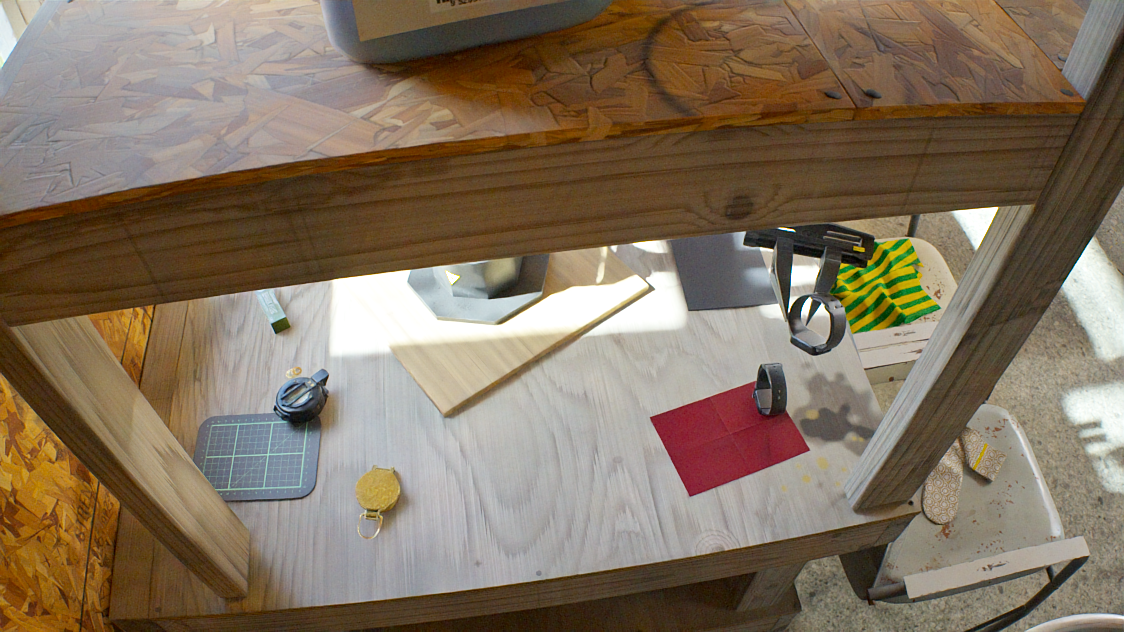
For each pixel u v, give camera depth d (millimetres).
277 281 488
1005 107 462
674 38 490
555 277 1189
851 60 480
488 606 961
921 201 523
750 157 469
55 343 540
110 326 1015
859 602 1877
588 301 1160
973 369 727
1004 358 722
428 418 1053
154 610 876
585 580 936
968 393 765
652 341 1131
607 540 947
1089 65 458
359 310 1166
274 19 515
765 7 518
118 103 461
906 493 953
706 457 1015
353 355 1116
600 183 468
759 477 997
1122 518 1978
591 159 452
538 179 458
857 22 510
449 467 1008
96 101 465
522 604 973
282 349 1122
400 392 1078
